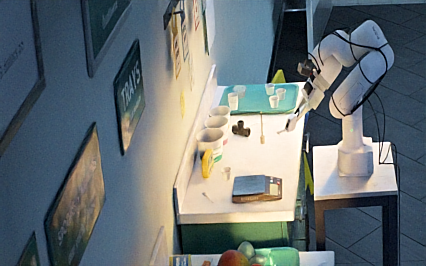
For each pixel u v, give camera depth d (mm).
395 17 7764
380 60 3309
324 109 6359
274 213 3317
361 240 4992
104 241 2412
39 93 1874
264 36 6502
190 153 3571
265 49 6554
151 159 2985
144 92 2901
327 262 3026
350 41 3403
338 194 3472
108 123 2474
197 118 3760
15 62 1748
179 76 3469
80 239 2158
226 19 4698
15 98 1749
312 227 5131
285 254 3009
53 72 2014
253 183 3417
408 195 5346
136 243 2760
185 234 3379
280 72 5213
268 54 6754
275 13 7352
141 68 2812
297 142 3738
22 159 1811
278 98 4003
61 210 2020
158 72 3108
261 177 3450
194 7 3659
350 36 3408
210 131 3699
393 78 6721
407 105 6334
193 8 3775
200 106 3854
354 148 3559
